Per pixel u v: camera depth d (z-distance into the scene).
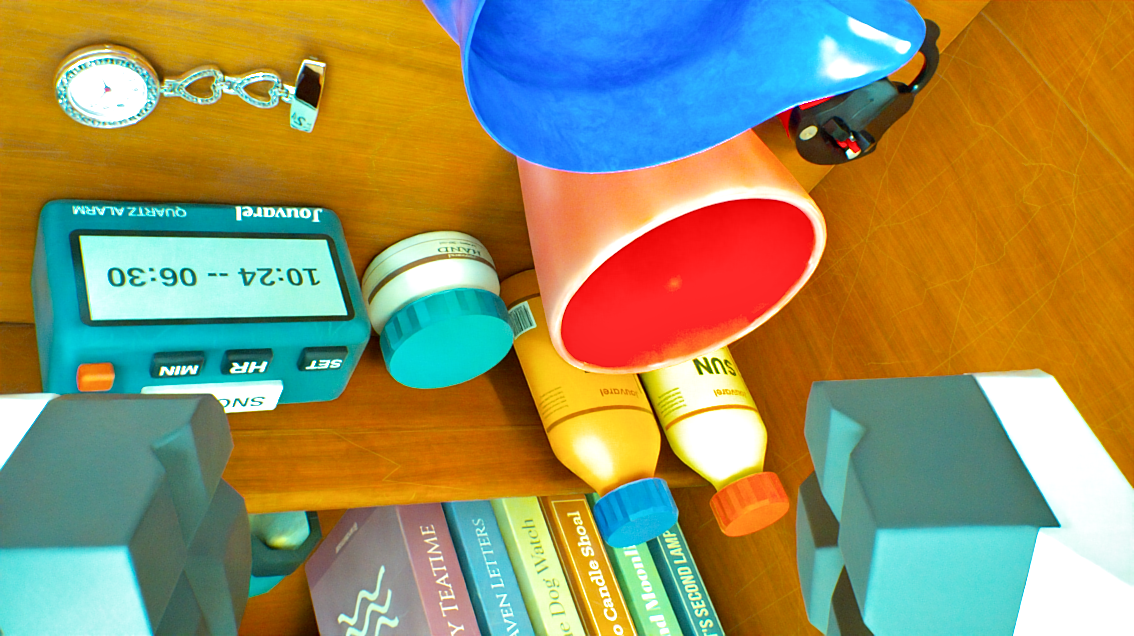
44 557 0.059
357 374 0.530
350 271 0.434
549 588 0.548
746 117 0.297
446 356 0.492
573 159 0.294
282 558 0.499
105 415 0.069
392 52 0.401
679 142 0.302
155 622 0.062
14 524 0.060
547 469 0.554
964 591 0.060
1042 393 0.068
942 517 0.059
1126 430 0.440
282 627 0.676
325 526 0.582
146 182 0.413
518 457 0.549
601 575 0.570
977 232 0.496
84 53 0.353
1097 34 0.456
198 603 0.073
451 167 0.463
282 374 0.421
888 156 0.537
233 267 0.410
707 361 0.560
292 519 0.525
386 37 0.395
